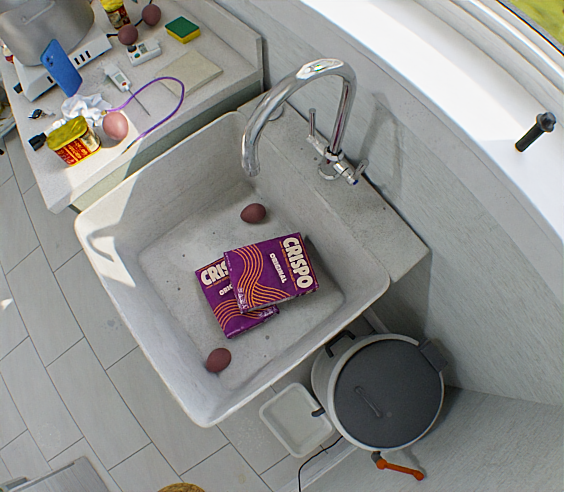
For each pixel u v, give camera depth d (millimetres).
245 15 675
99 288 1504
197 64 756
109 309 1475
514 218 416
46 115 719
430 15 440
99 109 722
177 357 735
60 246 1563
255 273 837
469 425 792
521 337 578
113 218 784
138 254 984
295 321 938
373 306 1319
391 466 739
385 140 594
